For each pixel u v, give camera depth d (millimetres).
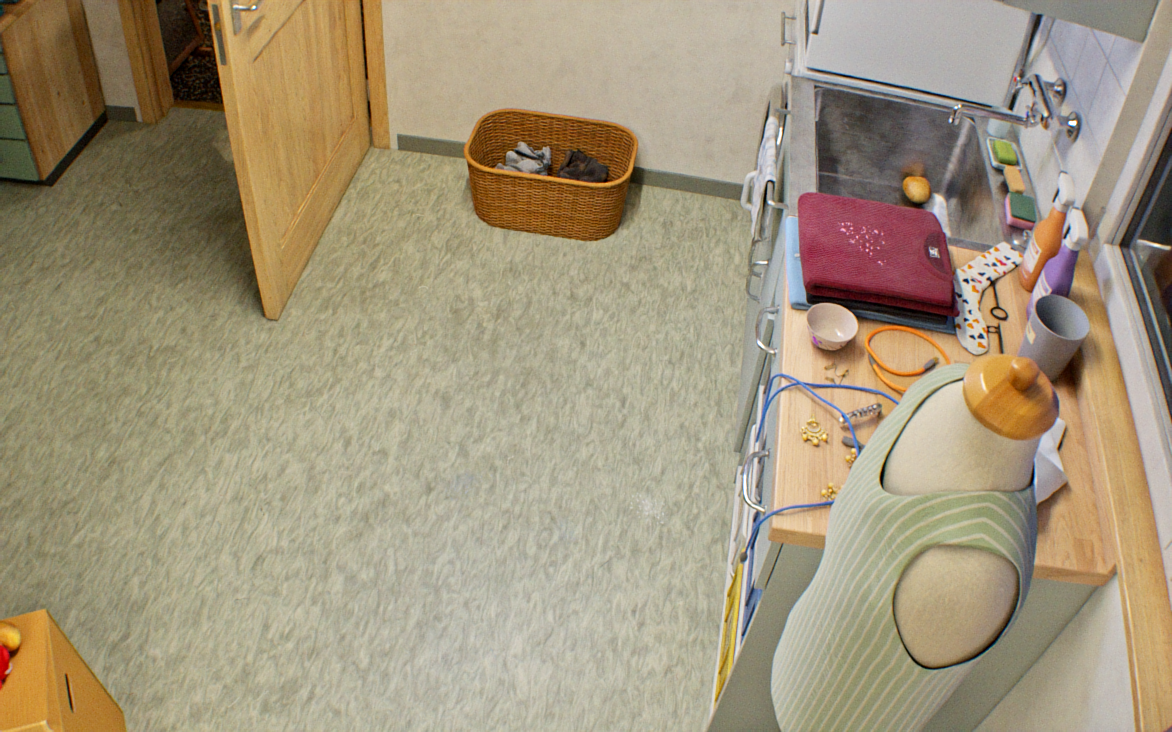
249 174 2637
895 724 1180
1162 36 1589
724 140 3422
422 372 2937
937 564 981
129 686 2178
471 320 3094
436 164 3637
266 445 2717
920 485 1033
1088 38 1919
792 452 1648
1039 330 1722
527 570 2500
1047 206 2116
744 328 3134
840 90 2467
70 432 2693
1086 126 1908
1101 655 1472
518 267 3271
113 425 2723
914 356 1817
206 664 2244
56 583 2348
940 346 1840
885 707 1148
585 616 2417
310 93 3007
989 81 2398
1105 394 1677
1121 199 1764
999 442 947
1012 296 1955
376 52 3389
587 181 3350
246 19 2413
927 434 1061
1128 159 1743
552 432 2810
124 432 2709
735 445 2641
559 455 2756
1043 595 1583
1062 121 1954
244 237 3313
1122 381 1703
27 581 2340
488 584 2465
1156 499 1453
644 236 3413
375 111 3573
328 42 3071
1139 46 1643
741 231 3463
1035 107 1958
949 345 1843
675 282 3262
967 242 2066
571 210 3281
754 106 3302
